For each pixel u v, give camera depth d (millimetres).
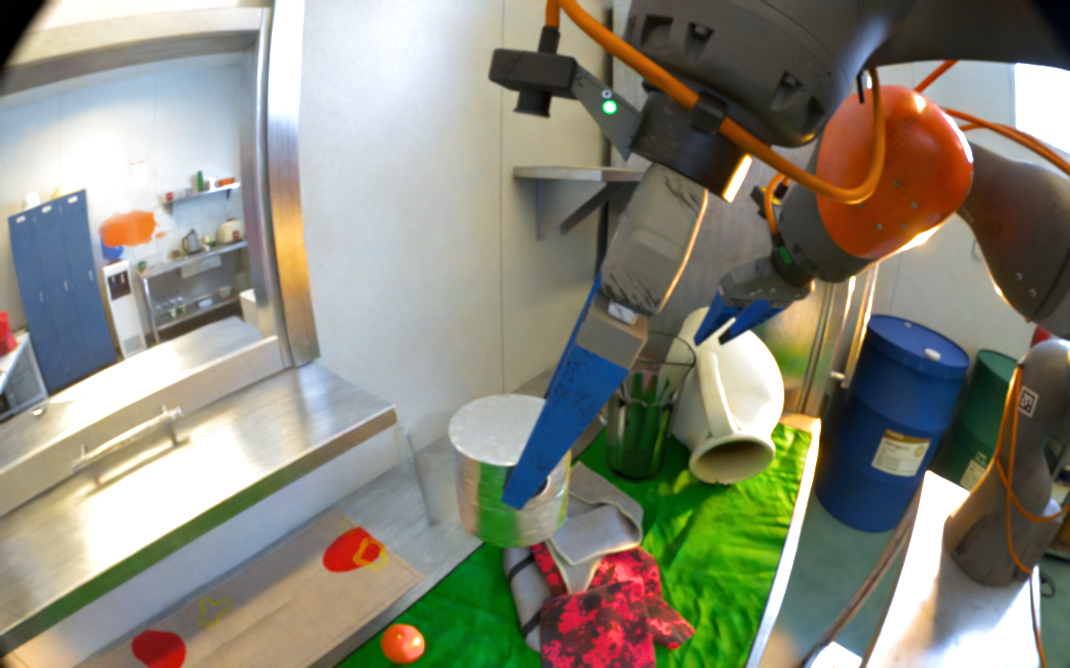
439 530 674
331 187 562
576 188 913
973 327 1470
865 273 1781
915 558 560
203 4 287
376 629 495
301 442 417
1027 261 183
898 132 204
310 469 410
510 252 946
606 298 169
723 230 1014
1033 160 952
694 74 133
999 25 79
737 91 128
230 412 457
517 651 484
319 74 474
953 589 470
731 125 141
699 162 156
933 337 1530
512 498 227
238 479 354
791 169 156
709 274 1078
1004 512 444
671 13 122
